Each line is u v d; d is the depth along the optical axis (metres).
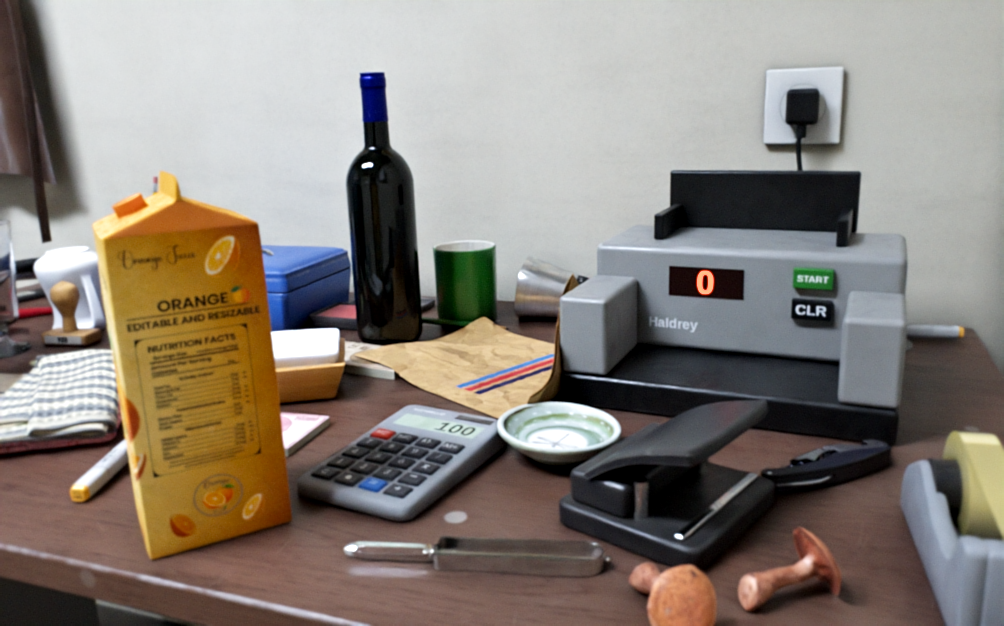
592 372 0.718
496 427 0.641
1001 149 0.881
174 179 0.476
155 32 1.233
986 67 0.868
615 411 0.717
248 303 0.502
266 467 0.527
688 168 1.002
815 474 0.562
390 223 0.882
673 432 0.505
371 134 0.880
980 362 0.814
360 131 1.150
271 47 1.168
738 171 0.838
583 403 0.729
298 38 1.150
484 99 1.074
